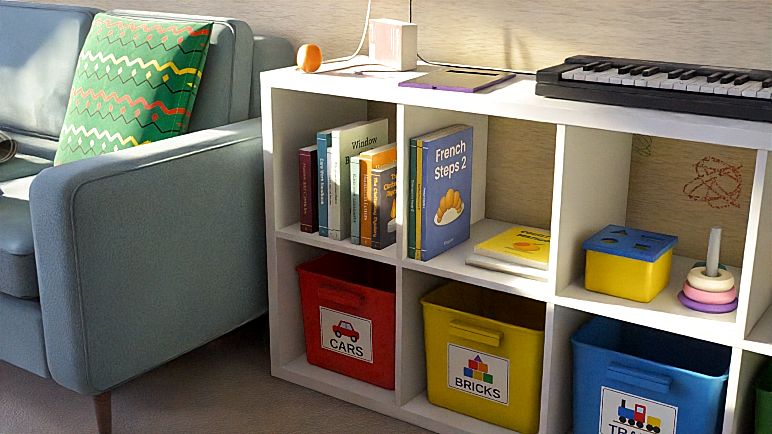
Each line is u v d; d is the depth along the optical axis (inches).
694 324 65.39
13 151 100.78
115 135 88.97
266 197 84.70
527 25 82.59
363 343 84.75
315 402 85.05
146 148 78.59
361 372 86.02
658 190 79.45
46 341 75.40
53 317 73.81
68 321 72.82
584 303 69.01
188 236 79.90
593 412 72.87
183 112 87.93
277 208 84.78
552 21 81.17
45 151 105.89
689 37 74.89
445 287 82.93
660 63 70.47
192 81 88.07
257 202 86.51
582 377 72.51
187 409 83.72
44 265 72.77
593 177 72.79
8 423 81.24
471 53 86.45
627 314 67.24
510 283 72.74
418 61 88.52
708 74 67.46
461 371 79.18
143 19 97.40
